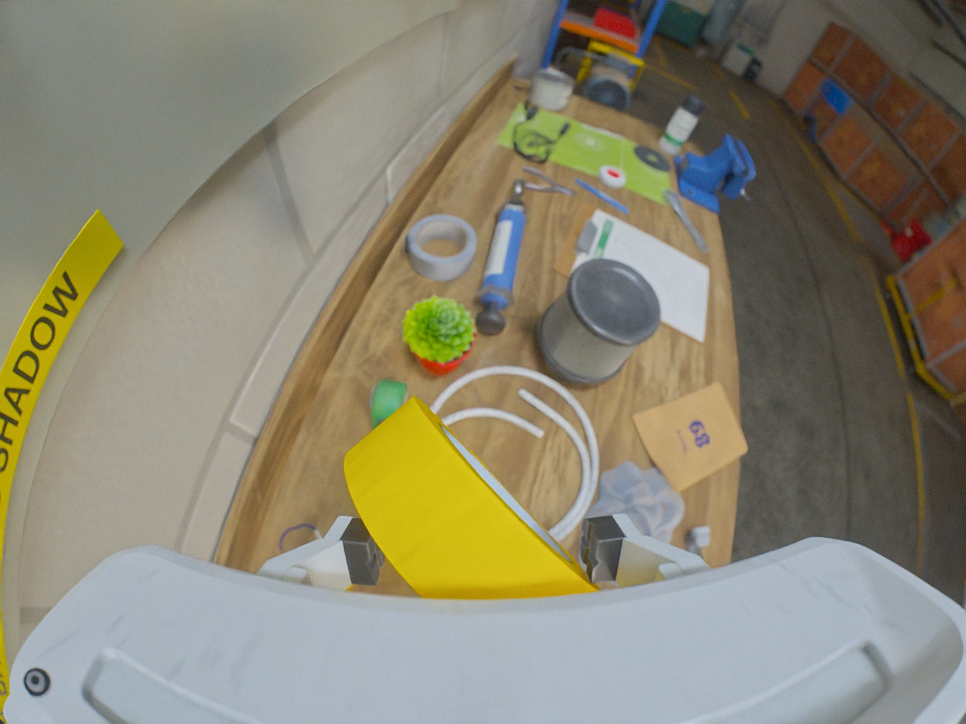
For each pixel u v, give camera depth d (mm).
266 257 301
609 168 803
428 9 342
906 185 3319
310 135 288
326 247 416
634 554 95
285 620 52
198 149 161
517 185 687
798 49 4700
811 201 3204
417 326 458
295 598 58
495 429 507
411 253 575
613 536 101
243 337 303
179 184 158
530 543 92
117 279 134
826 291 2395
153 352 189
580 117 950
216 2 104
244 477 343
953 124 1942
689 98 793
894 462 1766
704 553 469
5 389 62
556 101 916
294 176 294
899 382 2197
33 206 63
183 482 244
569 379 517
